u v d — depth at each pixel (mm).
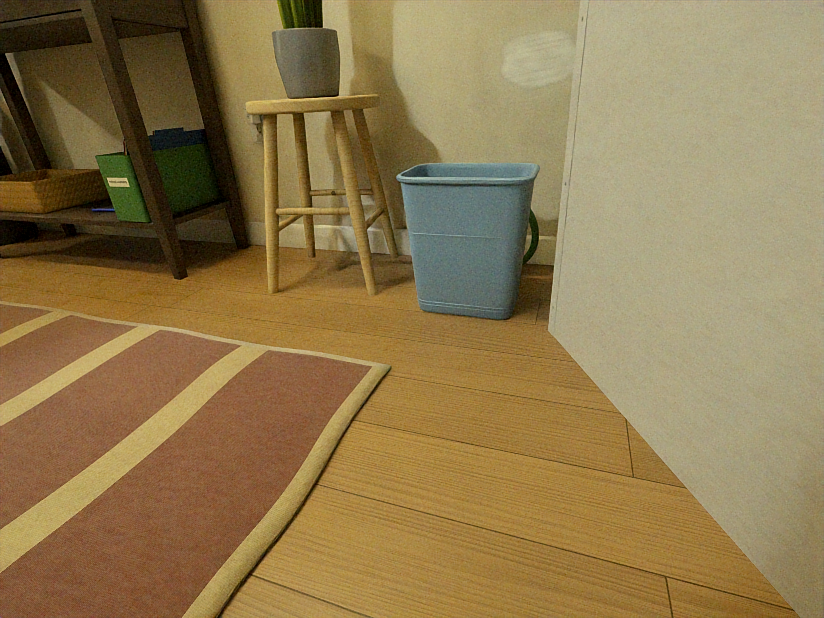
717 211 444
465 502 534
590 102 651
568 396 706
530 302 1020
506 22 1011
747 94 396
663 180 516
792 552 404
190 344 907
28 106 1610
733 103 412
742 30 394
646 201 551
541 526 500
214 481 576
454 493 547
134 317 1055
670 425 554
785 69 360
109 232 1758
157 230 1203
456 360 816
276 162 1033
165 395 756
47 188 1380
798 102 353
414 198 870
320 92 991
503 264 879
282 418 682
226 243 1574
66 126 1593
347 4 1104
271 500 542
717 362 466
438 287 956
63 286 1267
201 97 1286
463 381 756
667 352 544
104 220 1261
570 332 801
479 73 1076
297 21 942
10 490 582
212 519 522
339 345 887
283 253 1439
